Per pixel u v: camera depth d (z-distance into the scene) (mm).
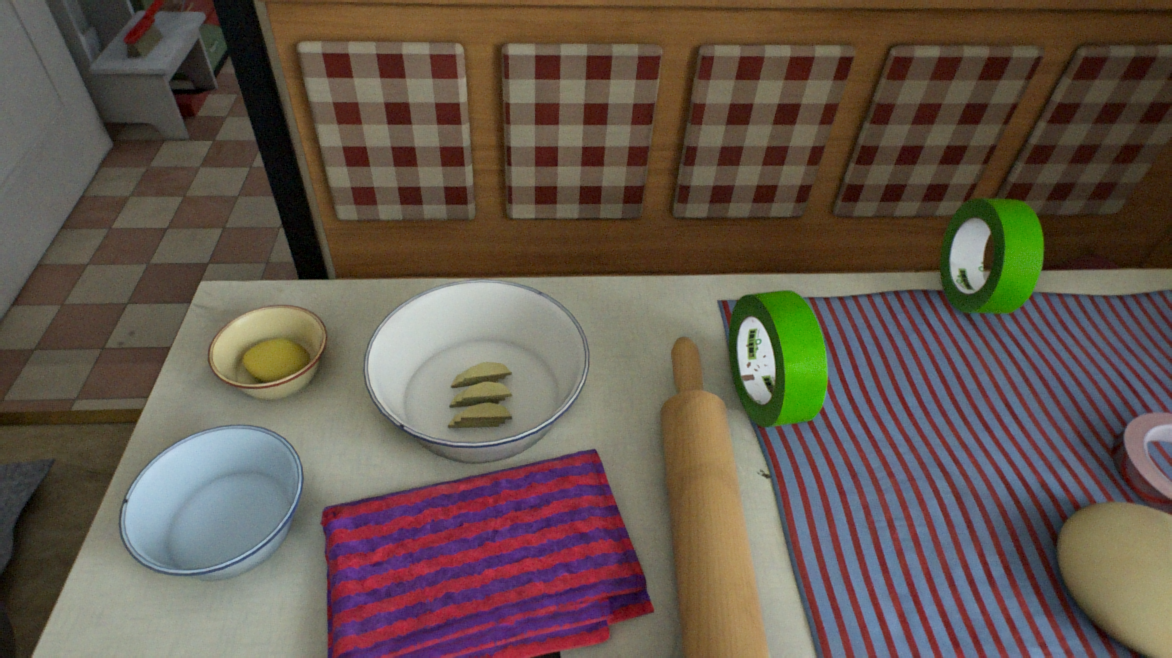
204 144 2316
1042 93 1095
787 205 1187
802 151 1116
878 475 624
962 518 598
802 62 1013
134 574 542
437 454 617
